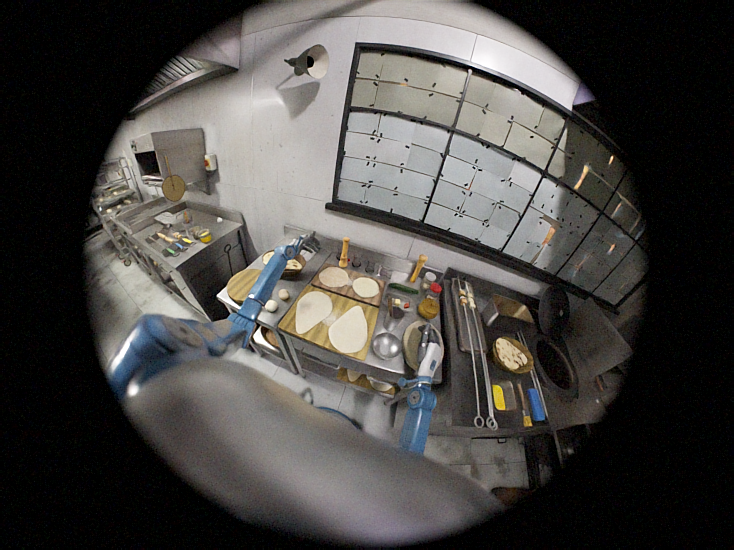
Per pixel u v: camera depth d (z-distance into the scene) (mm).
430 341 622
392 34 452
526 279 1003
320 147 887
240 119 837
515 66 393
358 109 733
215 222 1309
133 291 1242
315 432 83
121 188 1313
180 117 850
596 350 634
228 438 53
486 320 873
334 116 765
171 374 73
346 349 694
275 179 1069
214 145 981
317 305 845
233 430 58
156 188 1466
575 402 477
